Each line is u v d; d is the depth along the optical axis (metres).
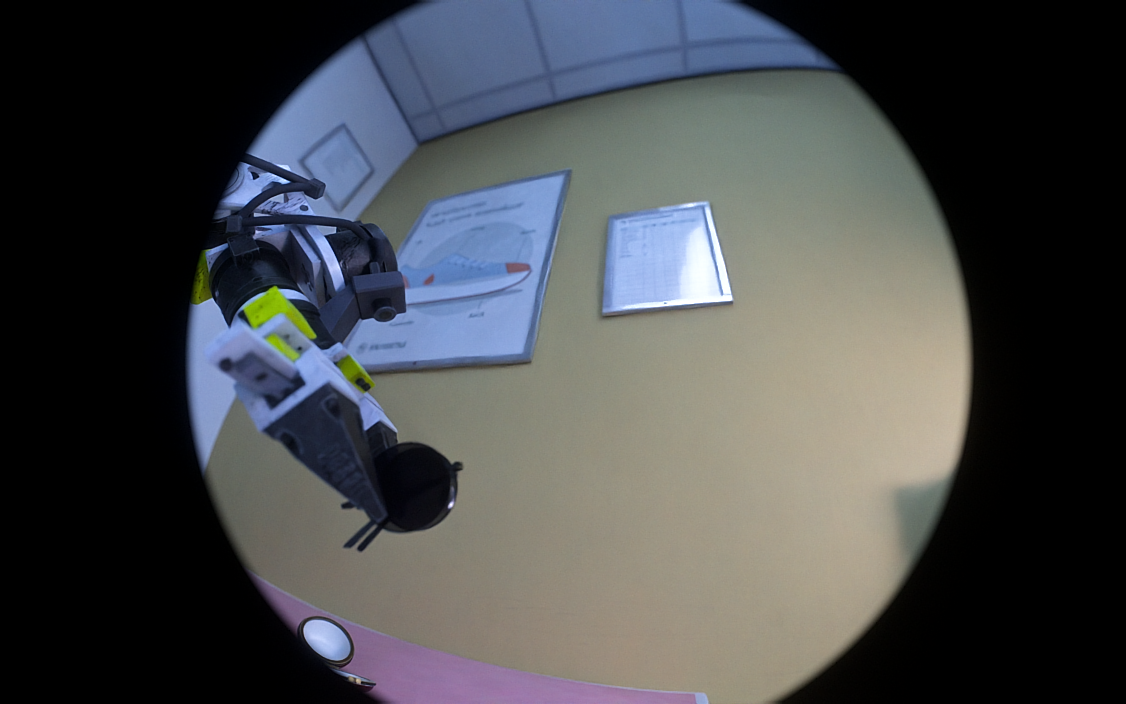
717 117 1.070
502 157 1.274
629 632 0.379
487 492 0.525
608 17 1.192
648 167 0.965
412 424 0.636
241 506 0.624
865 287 0.565
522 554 0.460
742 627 0.353
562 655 0.379
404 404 0.670
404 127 1.598
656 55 1.300
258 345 0.125
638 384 0.569
